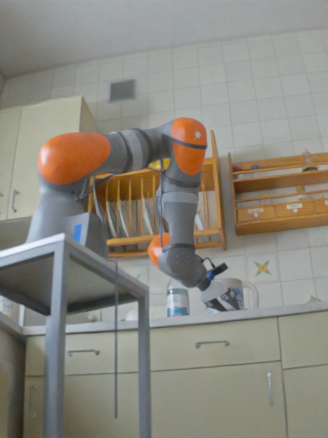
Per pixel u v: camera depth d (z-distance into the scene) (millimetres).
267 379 1701
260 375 1712
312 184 2663
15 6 2917
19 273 1488
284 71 3024
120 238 2687
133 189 2726
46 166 1614
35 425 1765
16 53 3256
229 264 2562
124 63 3278
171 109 3043
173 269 1804
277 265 2514
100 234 1552
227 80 3066
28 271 1477
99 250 1527
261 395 1681
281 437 1606
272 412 1649
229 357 1759
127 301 1624
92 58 3339
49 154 1599
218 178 2561
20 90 3351
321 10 3002
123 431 1707
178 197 1821
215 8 3007
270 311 1790
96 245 1520
